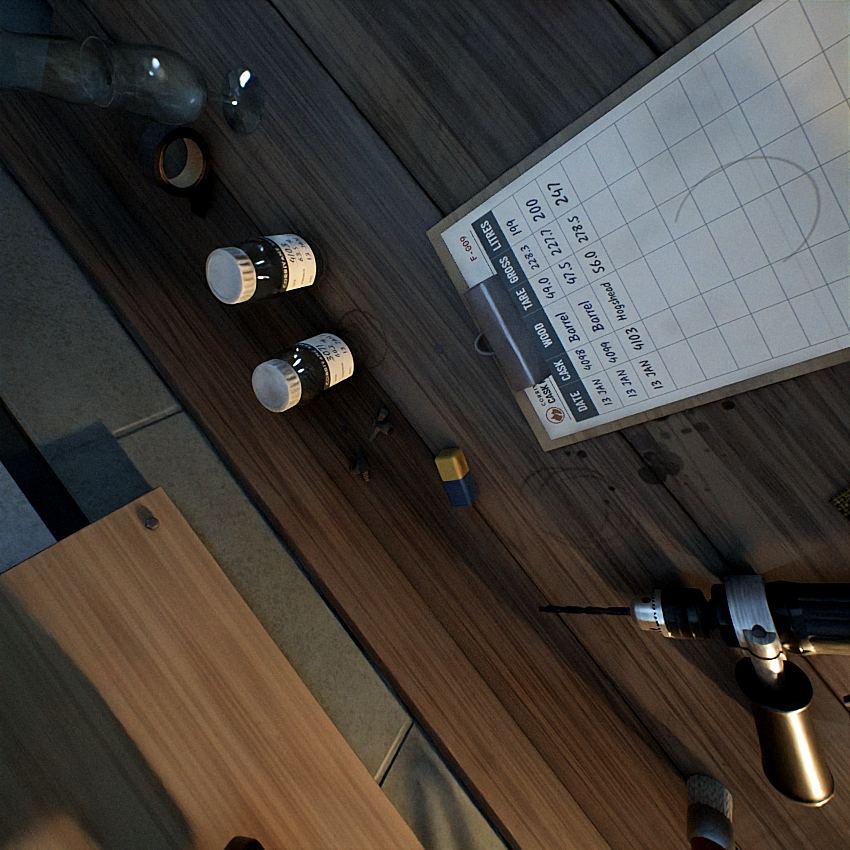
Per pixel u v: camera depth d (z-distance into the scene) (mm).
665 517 399
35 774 323
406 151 408
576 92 330
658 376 359
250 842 321
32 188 561
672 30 293
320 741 442
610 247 346
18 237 549
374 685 526
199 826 360
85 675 365
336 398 553
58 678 355
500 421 450
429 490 527
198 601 442
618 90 314
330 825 412
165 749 371
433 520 539
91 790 335
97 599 395
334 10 399
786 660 358
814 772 361
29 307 513
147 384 551
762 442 343
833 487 330
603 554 441
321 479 594
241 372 606
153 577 429
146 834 340
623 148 322
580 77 326
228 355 608
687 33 290
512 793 526
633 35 303
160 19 497
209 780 378
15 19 741
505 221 379
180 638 417
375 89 403
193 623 429
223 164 520
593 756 535
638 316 352
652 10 294
